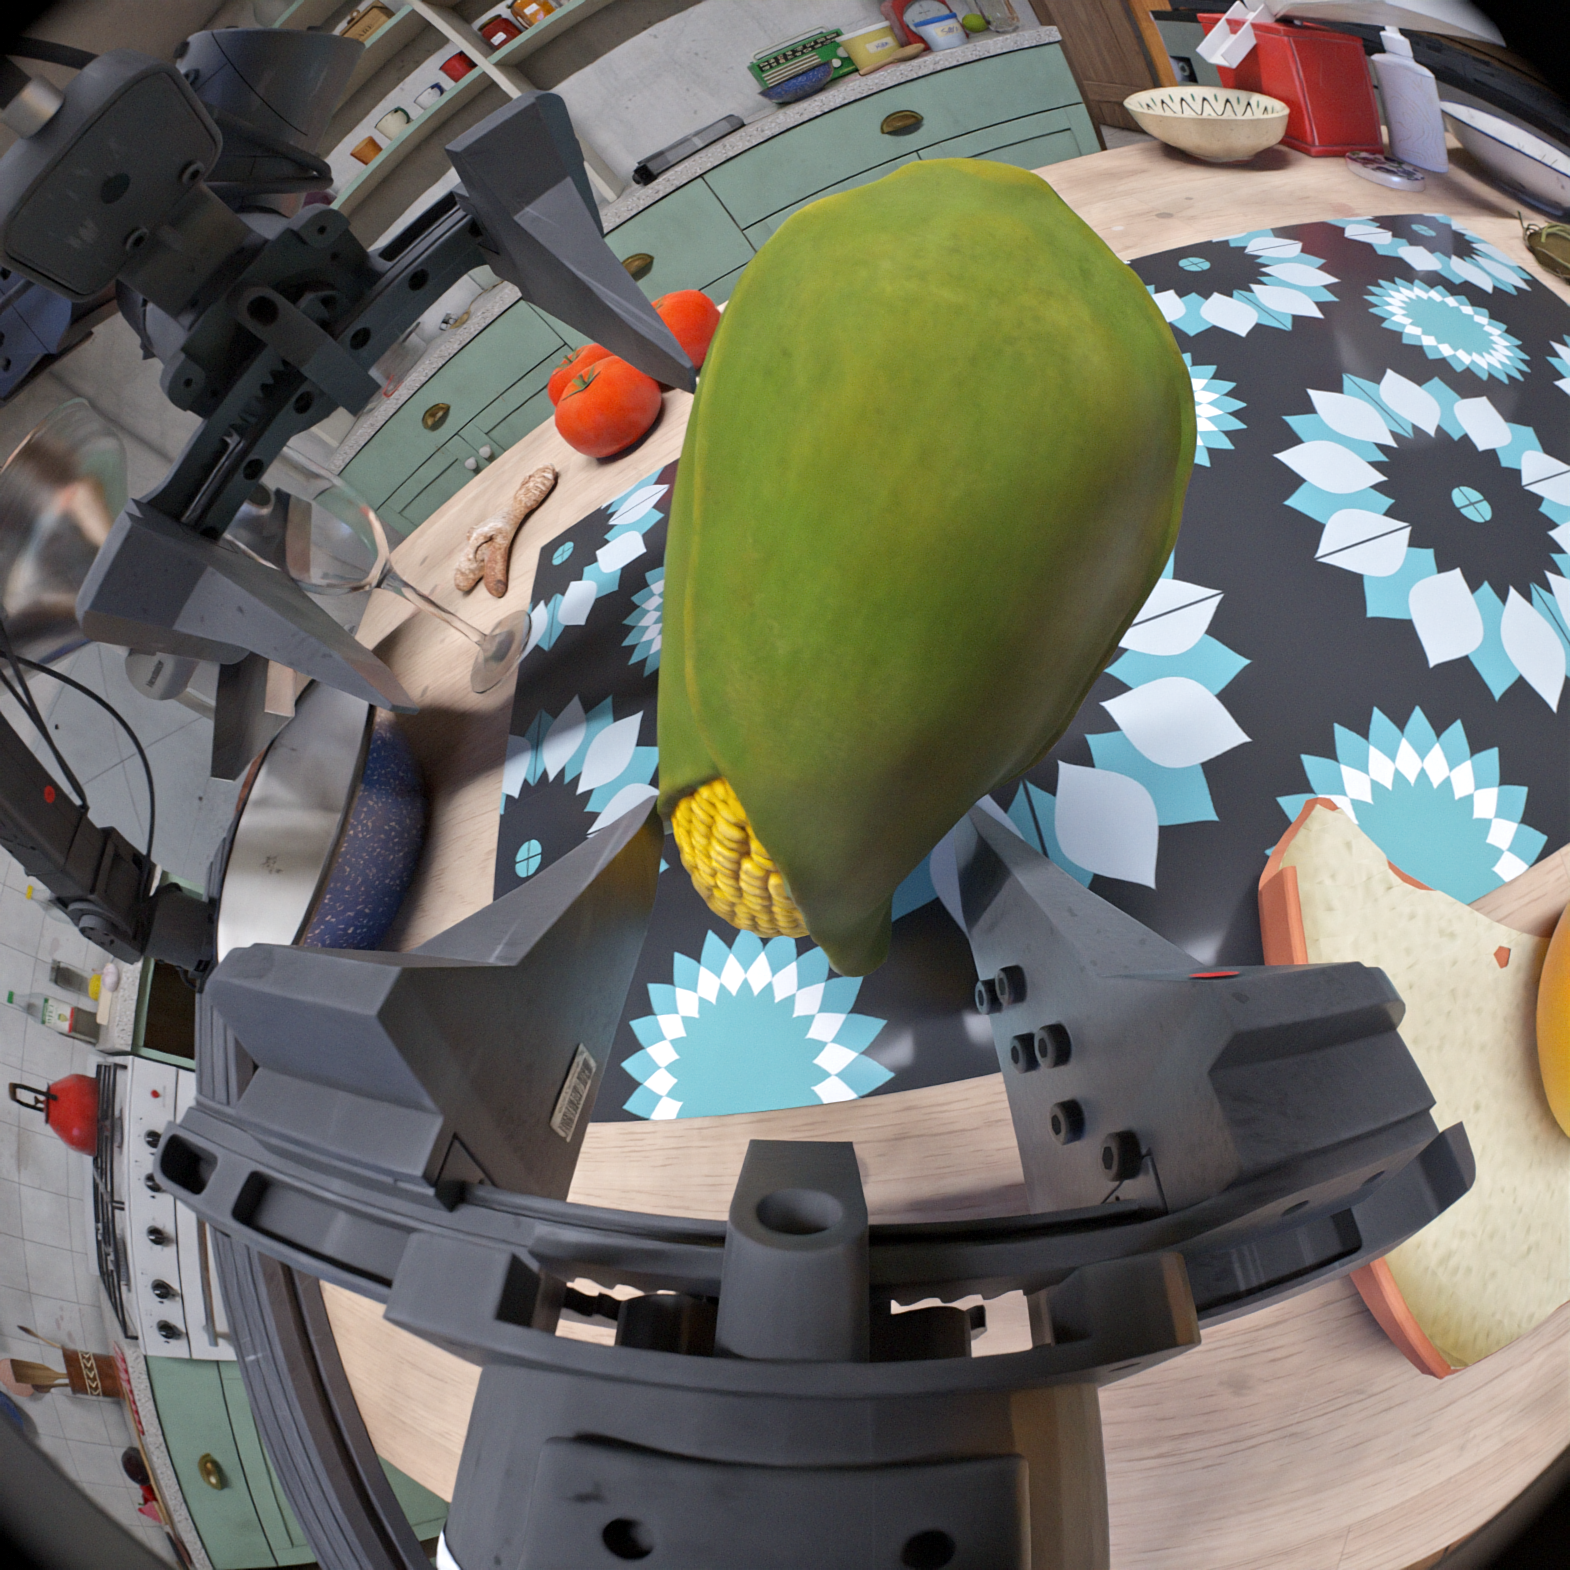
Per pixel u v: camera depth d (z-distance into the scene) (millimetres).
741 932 211
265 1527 405
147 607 92
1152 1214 51
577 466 436
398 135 792
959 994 168
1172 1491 74
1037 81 719
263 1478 504
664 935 227
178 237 65
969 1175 147
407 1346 212
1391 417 141
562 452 466
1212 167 238
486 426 1463
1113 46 1252
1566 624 88
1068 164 315
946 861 185
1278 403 171
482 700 364
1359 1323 73
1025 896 90
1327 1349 75
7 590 199
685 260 1151
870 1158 162
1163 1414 90
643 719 276
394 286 105
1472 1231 57
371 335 112
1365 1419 55
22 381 87
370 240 1158
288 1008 51
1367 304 154
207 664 388
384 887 305
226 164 72
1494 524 110
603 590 336
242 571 113
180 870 1385
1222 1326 95
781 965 199
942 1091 160
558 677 325
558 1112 86
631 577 327
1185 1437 83
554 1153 85
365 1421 204
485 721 352
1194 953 139
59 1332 479
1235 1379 85
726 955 210
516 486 488
